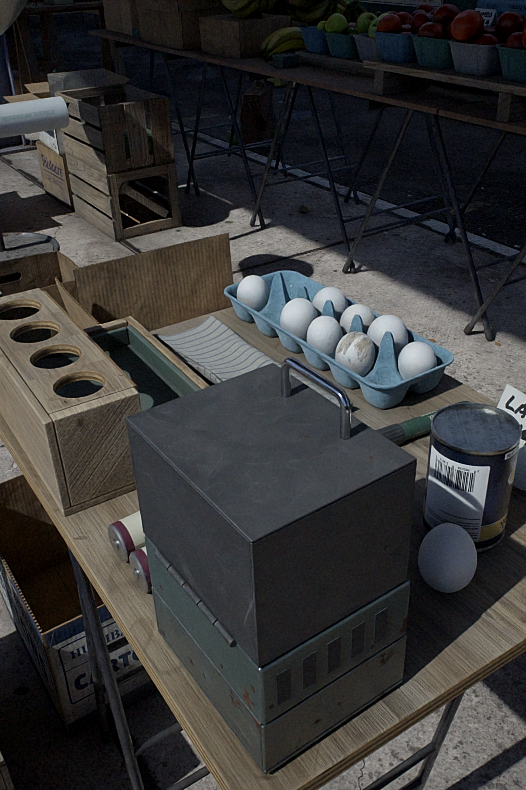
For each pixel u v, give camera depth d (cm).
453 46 194.9
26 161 458.3
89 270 136.4
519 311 265.6
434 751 100.1
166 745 129.5
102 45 541.3
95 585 61.0
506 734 129.3
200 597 44.8
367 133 490.4
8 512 153.9
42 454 66.7
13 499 153.3
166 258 143.5
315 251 319.8
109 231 338.8
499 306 269.5
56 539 163.4
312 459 41.3
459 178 400.8
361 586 43.2
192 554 43.5
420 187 389.8
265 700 42.2
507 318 261.4
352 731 48.5
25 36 498.5
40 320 78.0
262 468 40.7
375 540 42.1
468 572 55.6
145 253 140.9
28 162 456.2
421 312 267.5
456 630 55.0
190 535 42.7
